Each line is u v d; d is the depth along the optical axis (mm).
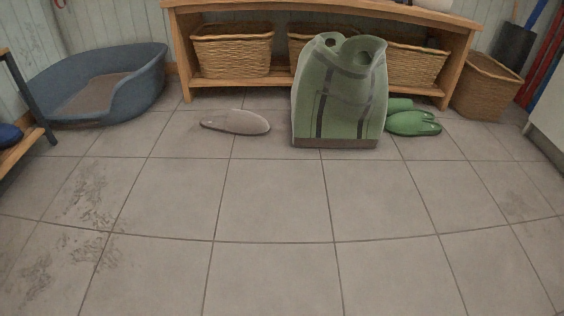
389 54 970
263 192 703
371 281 514
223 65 988
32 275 435
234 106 1042
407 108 979
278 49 1258
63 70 1061
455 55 955
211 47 922
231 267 532
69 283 445
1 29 684
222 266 532
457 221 634
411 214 655
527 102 1222
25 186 644
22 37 807
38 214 571
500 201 687
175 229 595
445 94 1054
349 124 817
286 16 1140
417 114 910
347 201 688
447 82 1036
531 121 935
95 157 777
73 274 463
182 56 916
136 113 957
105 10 1027
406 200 693
